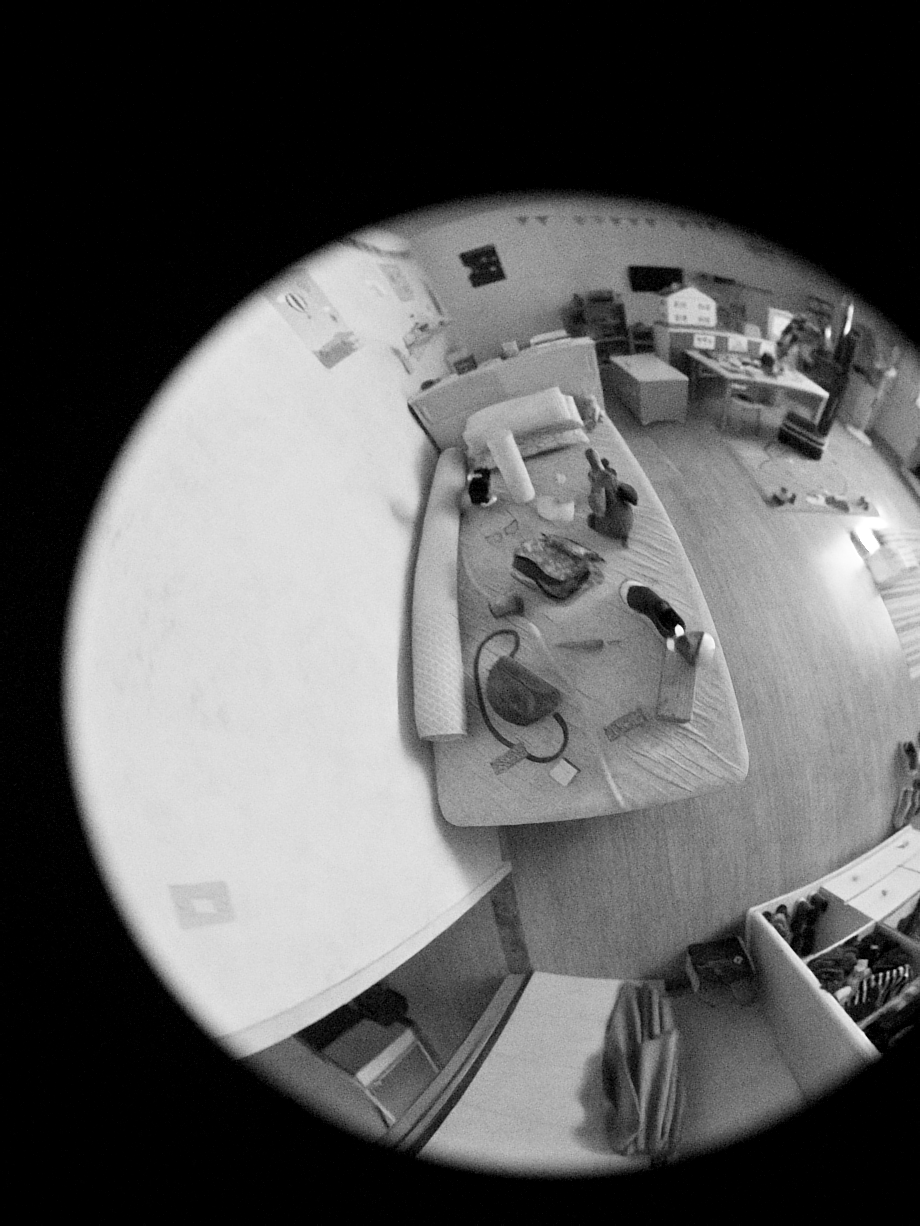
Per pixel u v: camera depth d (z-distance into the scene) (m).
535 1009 0.789
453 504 1.038
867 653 1.078
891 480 1.159
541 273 1.050
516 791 0.816
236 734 0.313
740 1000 0.539
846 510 1.257
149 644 0.142
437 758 0.896
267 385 0.223
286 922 0.268
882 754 0.937
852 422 1.347
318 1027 0.611
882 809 0.861
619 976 1.012
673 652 0.721
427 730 0.771
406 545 0.979
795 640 1.219
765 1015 0.492
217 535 0.259
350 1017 0.877
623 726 0.779
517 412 0.894
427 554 0.932
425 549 0.943
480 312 1.529
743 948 0.819
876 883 0.576
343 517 0.639
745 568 1.365
